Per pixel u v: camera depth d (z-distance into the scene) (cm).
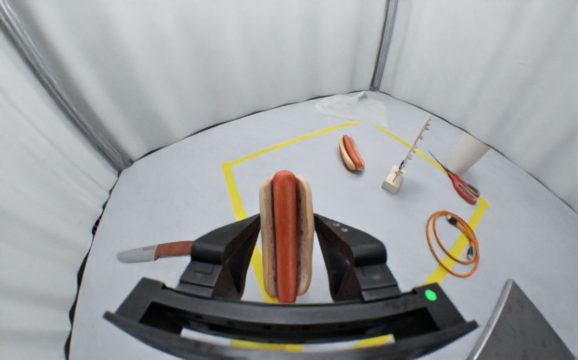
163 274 22.5
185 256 24.8
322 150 41.2
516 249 15.4
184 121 53.2
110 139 41.8
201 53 40.0
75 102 27.1
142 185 39.9
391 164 35.4
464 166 26.6
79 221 26.7
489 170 30.0
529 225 17.0
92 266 22.8
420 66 51.6
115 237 28.0
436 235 21.5
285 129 50.9
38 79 16.9
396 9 45.0
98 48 23.8
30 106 15.3
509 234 17.7
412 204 27.0
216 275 6.2
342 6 42.1
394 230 24.2
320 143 43.5
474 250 18.3
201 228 28.5
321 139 44.9
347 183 32.6
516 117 26.3
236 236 8.4
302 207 12.2
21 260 10.7
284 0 36.5
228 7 32.7
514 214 19.8
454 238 20.7
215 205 32.1
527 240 15.4
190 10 29.5
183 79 43.4
